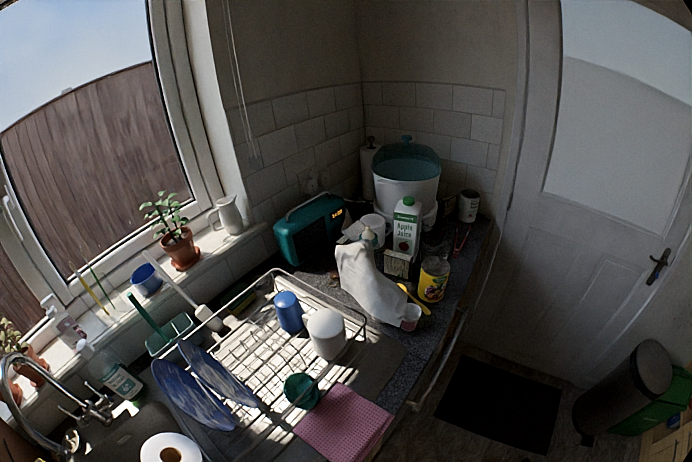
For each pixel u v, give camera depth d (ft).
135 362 1.704
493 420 3.153
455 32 2.155
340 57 2.796
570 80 1.662
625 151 1.537
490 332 4.066
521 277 3.196
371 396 1.502
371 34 2.752
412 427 3.416
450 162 3.104
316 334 1.580
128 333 1.646
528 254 2.973
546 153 2.238
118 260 1.909
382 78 3.053
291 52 2.235
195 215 2.552
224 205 2.302
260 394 1.573
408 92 2.936
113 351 1.522
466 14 1.945
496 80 2.201
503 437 2.832
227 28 1.619
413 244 2.419
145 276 1.959
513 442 2.690
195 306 1.953
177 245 1.923
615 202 1.856
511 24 1.715
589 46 1.290
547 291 2.974
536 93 1.981
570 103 1.795
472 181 3.035
